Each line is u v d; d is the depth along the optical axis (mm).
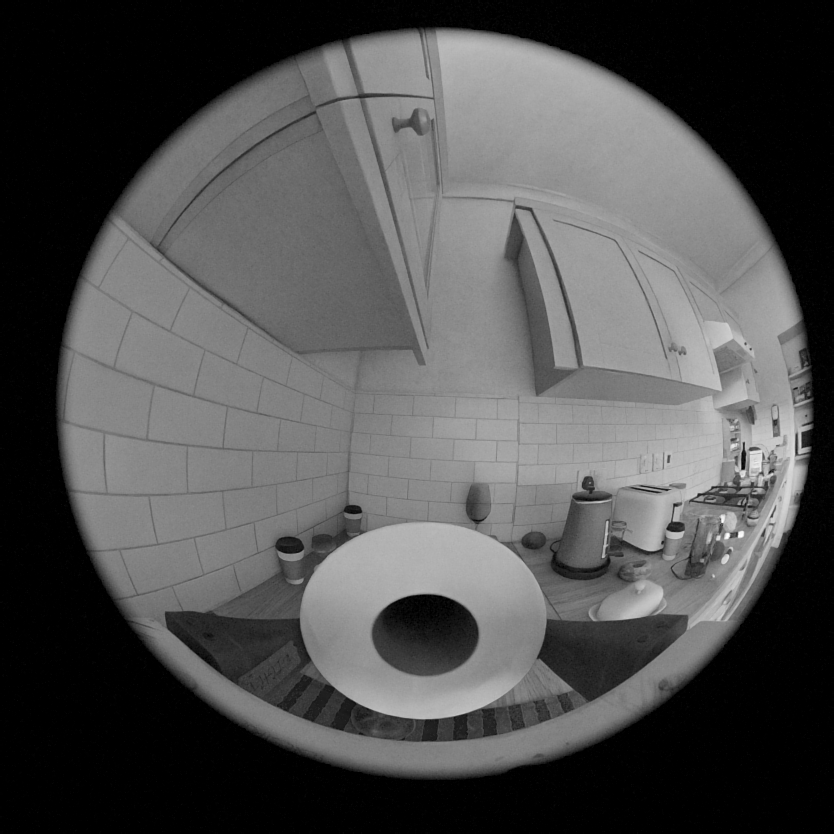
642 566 254
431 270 402
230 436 265
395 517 701
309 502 495
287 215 120
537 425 728
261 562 275
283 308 273
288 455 430
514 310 835
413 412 772
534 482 688
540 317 686
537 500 673
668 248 828
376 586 60
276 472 383
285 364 413
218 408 240
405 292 222
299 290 238
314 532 496
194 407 190
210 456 217
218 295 200
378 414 781
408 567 66
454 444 739
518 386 769
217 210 74
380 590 59
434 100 172
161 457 121
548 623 53
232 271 166
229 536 219
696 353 409
